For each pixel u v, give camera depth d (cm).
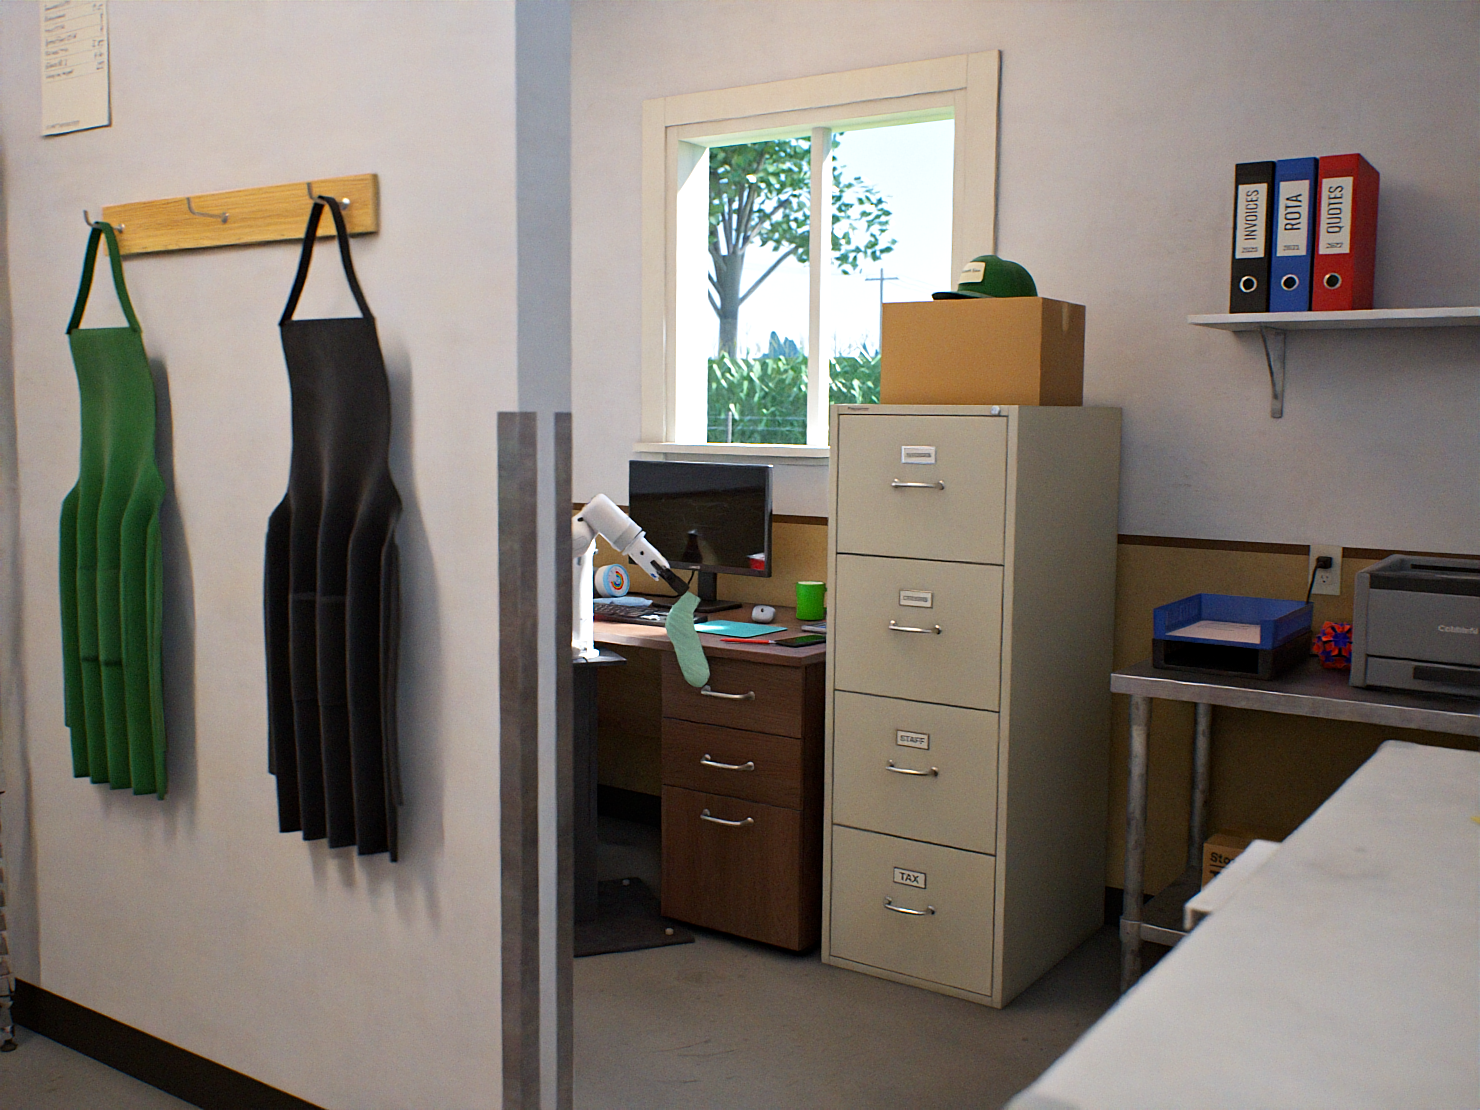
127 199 258.5
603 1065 285.5
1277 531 335.7
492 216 208.6
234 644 250.8
